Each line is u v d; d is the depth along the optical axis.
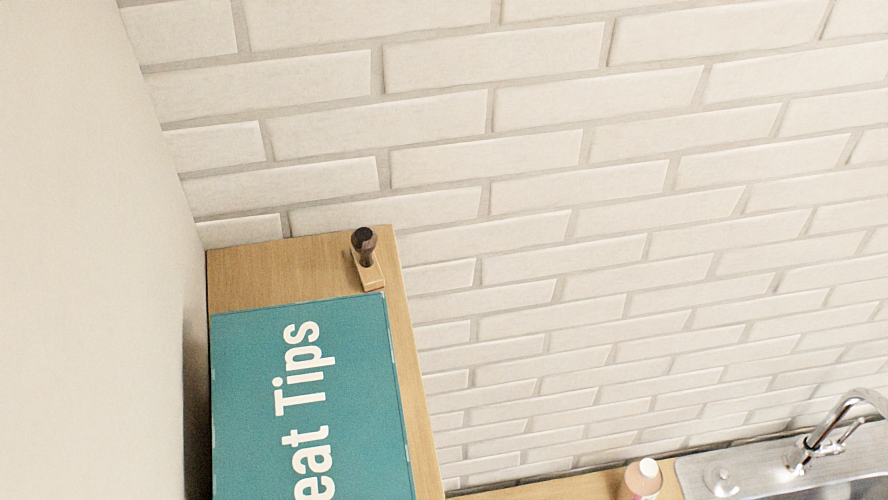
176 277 0.748
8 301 0.370
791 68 0.872
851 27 0.839
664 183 0.988
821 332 1.379
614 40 0.796
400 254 0.996
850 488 1.658
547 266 1.074
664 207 1.024
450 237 0.988
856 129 0.975
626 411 1.480
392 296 0.889
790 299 1.267
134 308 0.586
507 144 0.883
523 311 1.154
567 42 0.787
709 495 1.599
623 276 1.128
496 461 1.547
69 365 0.437
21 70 0.429
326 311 0.725
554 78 0.824
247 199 0.874
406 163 0.876
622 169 0.950
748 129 0.937
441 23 0.744
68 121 0.496
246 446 0.655
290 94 0.775
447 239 0.990
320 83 0.771
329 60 0.753
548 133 0.883
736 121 0.922
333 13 0.715
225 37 0.713
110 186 0.569
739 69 0.859
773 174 1.010
